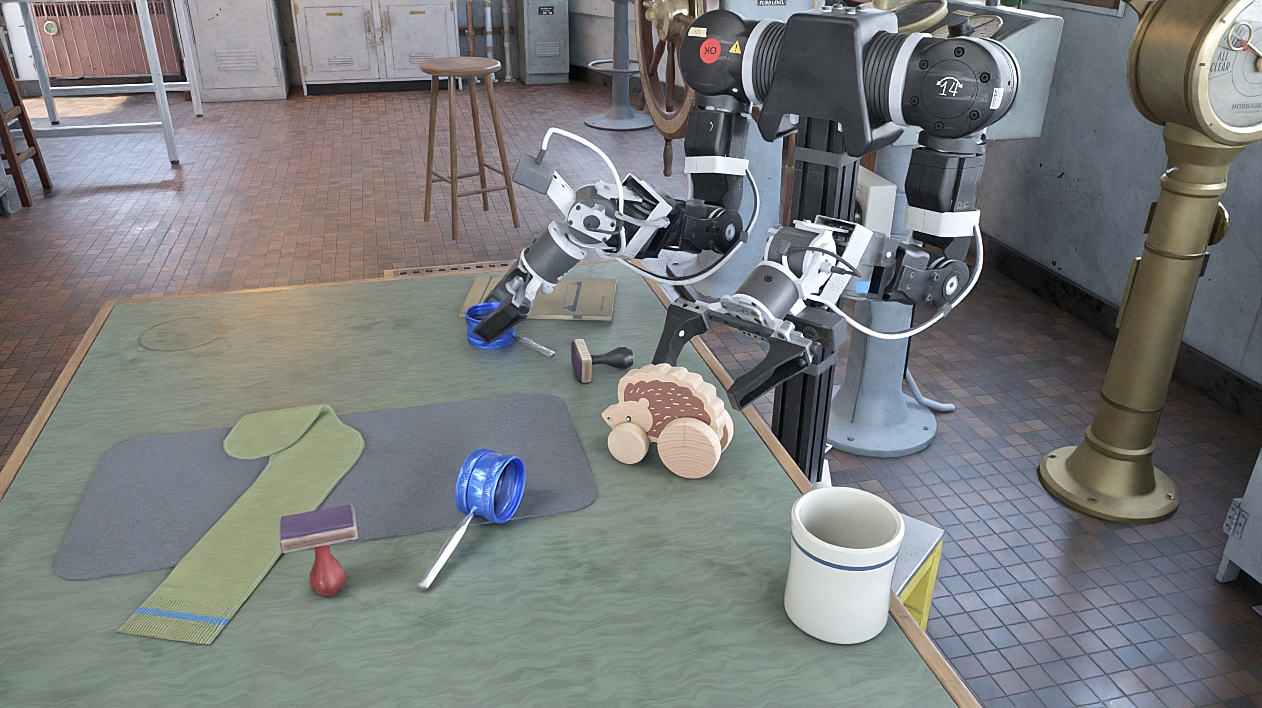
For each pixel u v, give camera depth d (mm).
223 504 843
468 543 799
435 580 756
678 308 987
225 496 854
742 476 894
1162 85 1915
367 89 6924
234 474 886
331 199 4549
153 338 1156
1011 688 1785
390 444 936
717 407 873
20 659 675
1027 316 3359
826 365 1271
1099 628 1933
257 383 1053
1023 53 2036
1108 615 1968
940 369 2979
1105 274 3216
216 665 671
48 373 2903
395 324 1199
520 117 6222
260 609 724
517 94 6920
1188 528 2241
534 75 7236
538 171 1036
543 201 4549
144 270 3688
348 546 794
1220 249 2757
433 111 3974
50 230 4105
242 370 1081
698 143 1200
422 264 3773
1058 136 3369
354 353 1123
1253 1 1780
